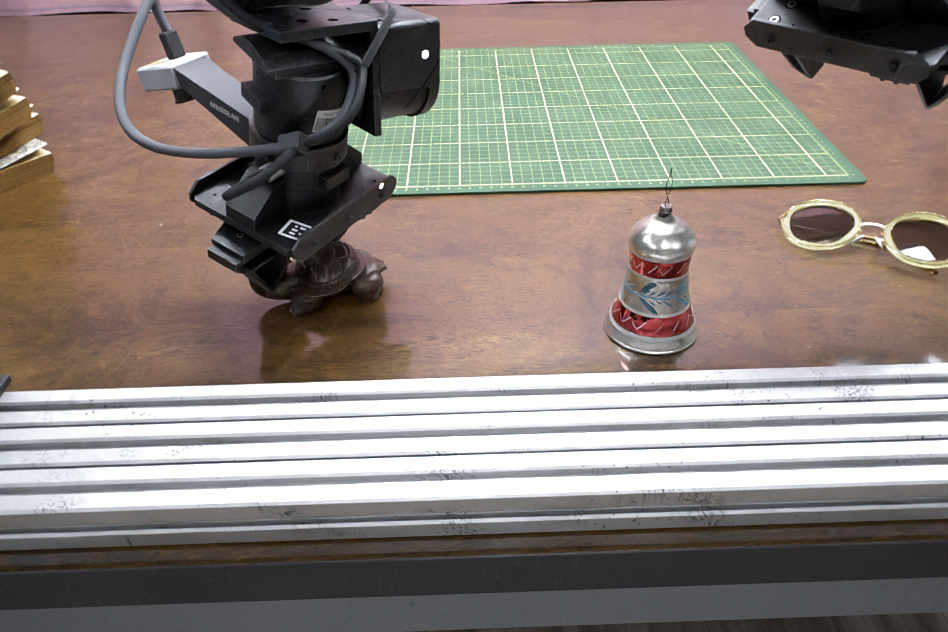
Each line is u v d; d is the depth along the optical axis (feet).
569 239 2.136
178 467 1.331
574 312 1.853
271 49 1.463
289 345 1.769
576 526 1.313
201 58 1.749
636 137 2.683
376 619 1.443
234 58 3.528
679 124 2.772
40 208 2.350
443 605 1.423
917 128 2.726
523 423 1.401
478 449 1.352
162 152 1.568
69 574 1.291
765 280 1.950
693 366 1.679
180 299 1.931
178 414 1.440
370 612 1.430
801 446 1.341
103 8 4.262
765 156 2.536
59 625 1.429
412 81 1.642
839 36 1.412
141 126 2.875
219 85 1.710
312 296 1.835
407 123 2.826
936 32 1.368
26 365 1.729
